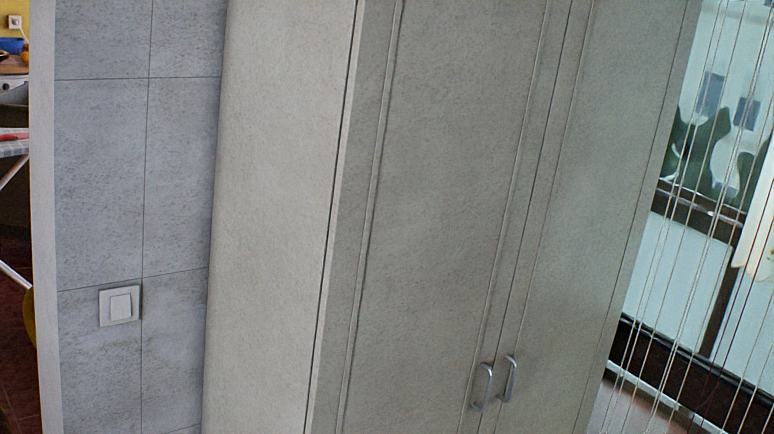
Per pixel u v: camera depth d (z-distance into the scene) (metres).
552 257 1.521
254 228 1.339
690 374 1.902
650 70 1.505
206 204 1.467
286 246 1.253
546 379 1.686
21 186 3.729
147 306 1.464
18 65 4.251
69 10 1.174
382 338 1.289
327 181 1.133
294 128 1.194
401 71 1.103
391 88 1.103
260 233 1.323
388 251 1.221
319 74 1.121
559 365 1.699
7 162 3.679
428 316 1.343
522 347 1.573
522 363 1.597
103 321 1.405
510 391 1.545
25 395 2.832
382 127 1.116
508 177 1.342
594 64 1.382
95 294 1.384
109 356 1.449
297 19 1.156
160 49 1.296
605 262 1.660
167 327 1.511
